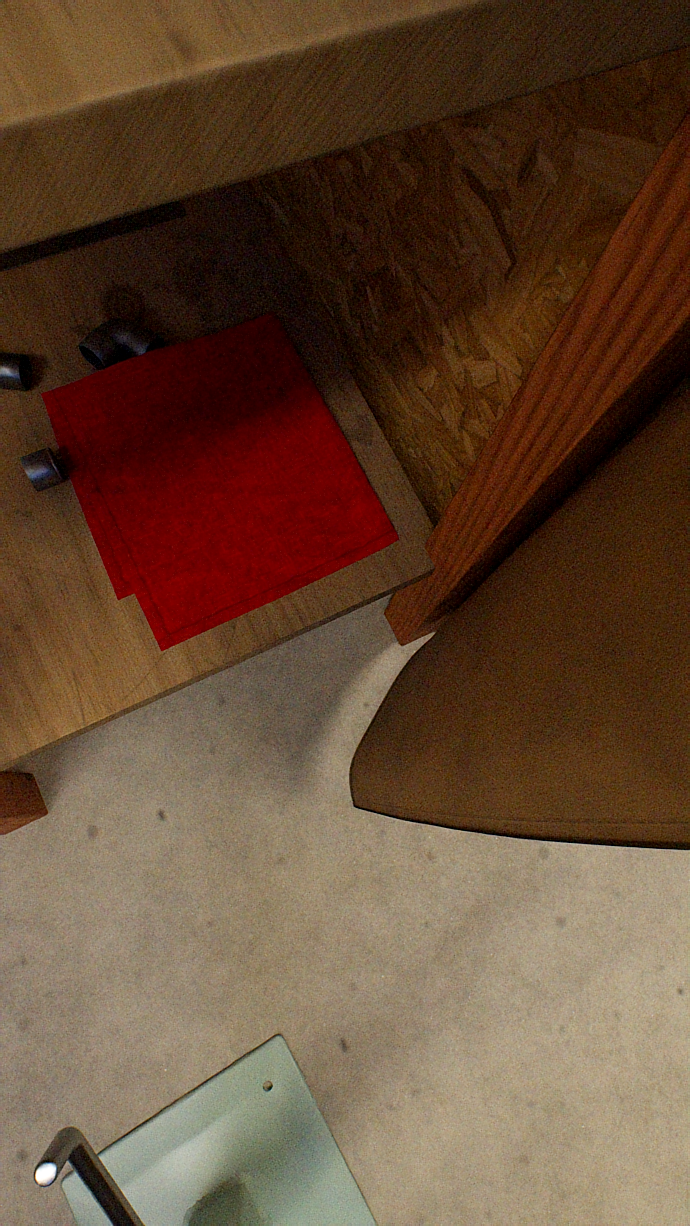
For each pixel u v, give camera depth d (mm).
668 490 168
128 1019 534
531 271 311
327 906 570
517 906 586
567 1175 539
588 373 242
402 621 591
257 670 613
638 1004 576
